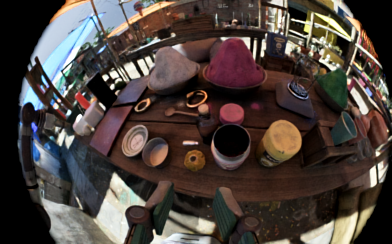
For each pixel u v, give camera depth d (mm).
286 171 170
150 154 239
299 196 132
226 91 279
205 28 977
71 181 944
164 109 323
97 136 305
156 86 312
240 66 235
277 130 136
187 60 320
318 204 459
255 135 228
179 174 208
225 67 244
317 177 137
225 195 74
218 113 279
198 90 321
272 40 893
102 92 360
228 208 58
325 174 131
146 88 411
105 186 912
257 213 633
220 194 77
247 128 241
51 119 92
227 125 161
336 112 201
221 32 994
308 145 149
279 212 582
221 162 151
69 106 406
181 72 299
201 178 197
